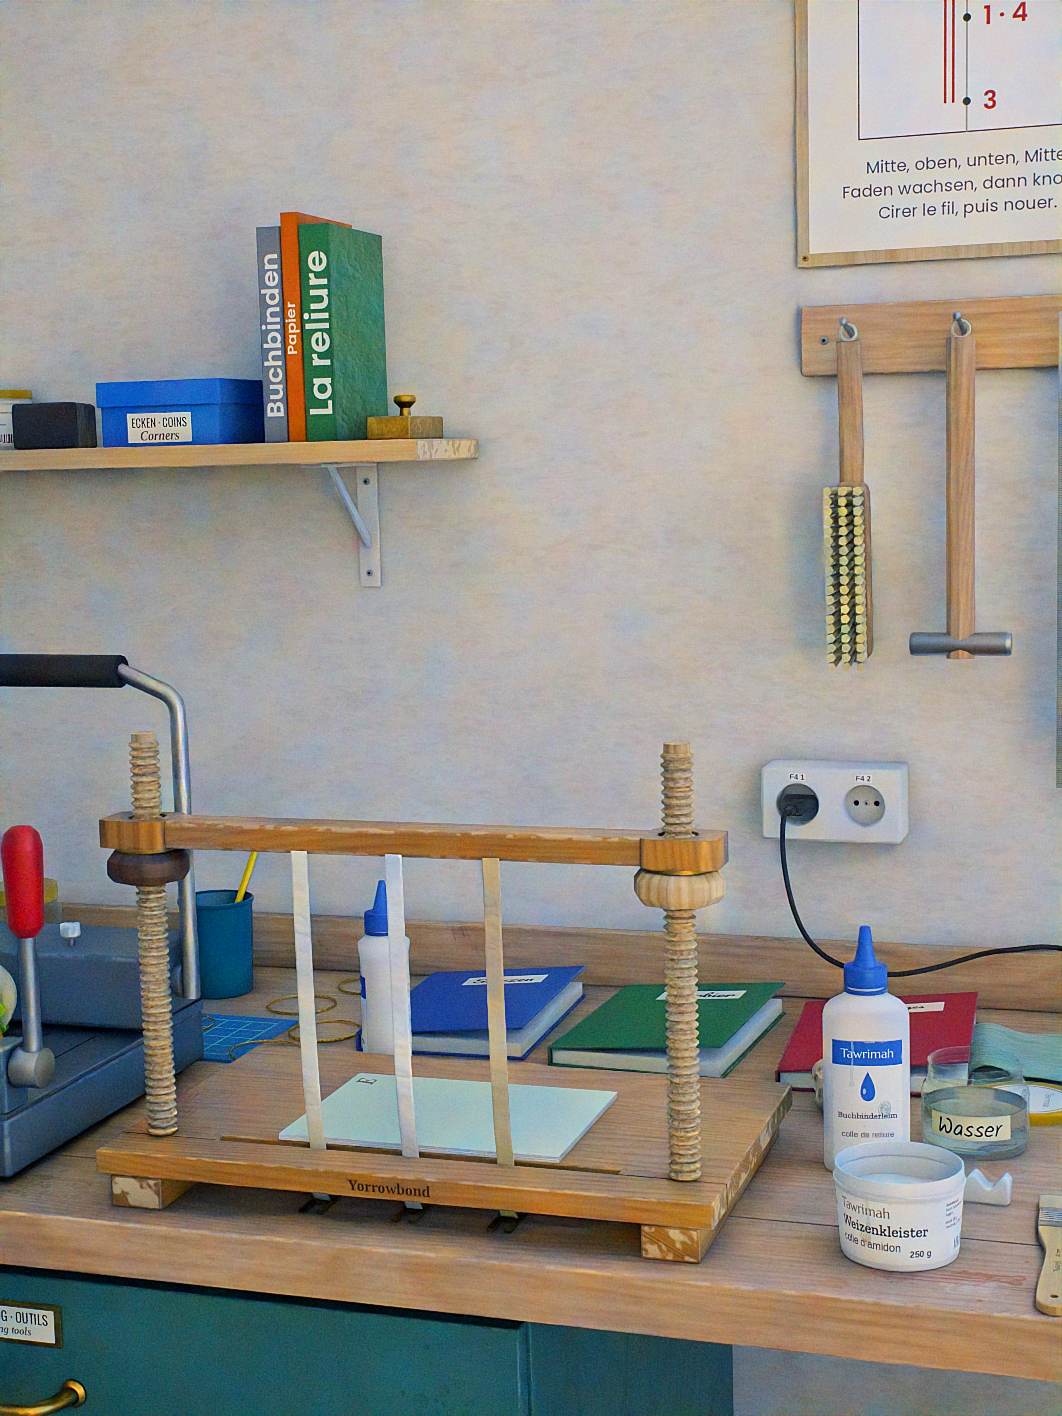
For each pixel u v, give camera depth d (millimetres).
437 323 2048
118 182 2136
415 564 2087
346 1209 1458
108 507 2187
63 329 2177
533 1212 1374
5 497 2224
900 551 1934
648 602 2016
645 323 1982
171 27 2097
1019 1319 1254
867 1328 1285
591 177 1981
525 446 2035
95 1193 1505
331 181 2064
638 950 2026
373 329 2021
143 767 1465
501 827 1398
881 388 1921
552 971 1994
